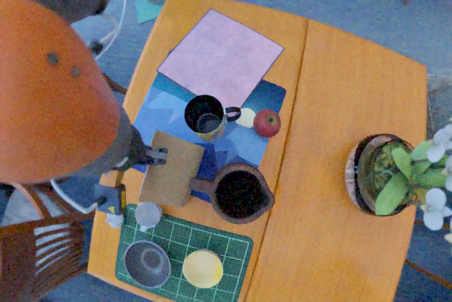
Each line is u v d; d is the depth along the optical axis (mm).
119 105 230
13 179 125
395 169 442
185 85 610
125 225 574
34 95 97
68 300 1292
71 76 123
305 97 610
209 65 616
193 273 530
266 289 557
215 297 553
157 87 613
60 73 113
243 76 612
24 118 95
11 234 519
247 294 563
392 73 619
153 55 627
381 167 450
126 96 617
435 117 1346
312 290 554
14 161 108
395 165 443
